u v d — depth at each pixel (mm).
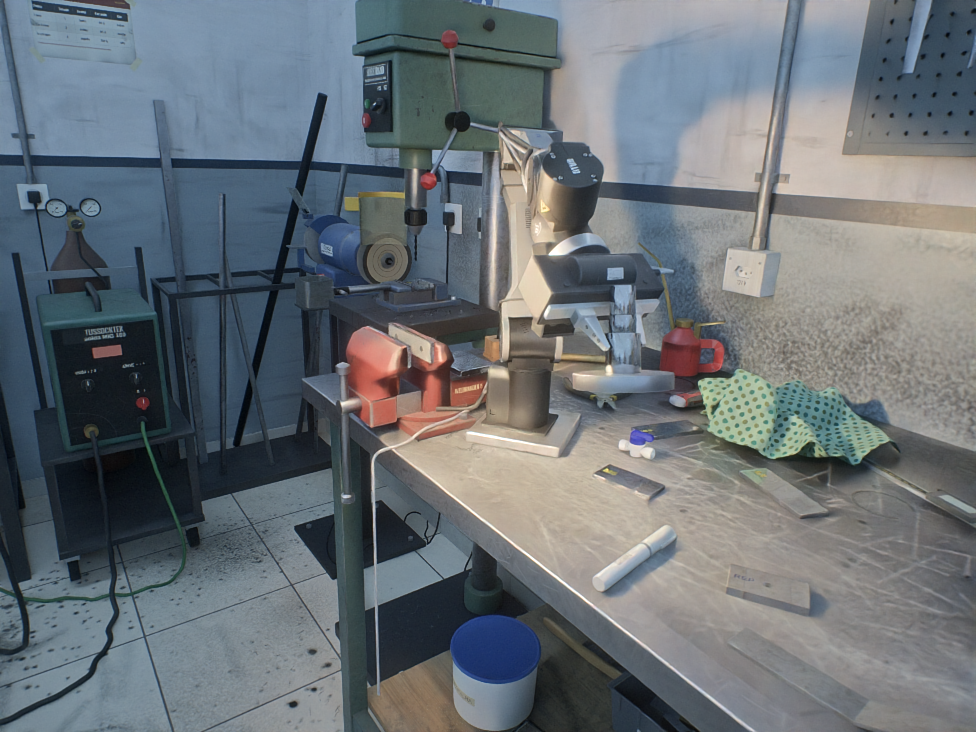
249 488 2563
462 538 2185
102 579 2006
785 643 545
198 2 2352
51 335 1746
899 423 1013
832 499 783
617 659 566
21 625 1804
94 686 1610
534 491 779
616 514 735
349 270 1881
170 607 1894
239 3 2429
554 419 945
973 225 896
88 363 1814
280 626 1833
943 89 885
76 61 2193
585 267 584
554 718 1320
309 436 2966
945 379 951
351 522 1209
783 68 1052
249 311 2750
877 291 1010
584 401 1073
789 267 1119
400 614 1829
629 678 1302
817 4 1018
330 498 2515
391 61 1249
